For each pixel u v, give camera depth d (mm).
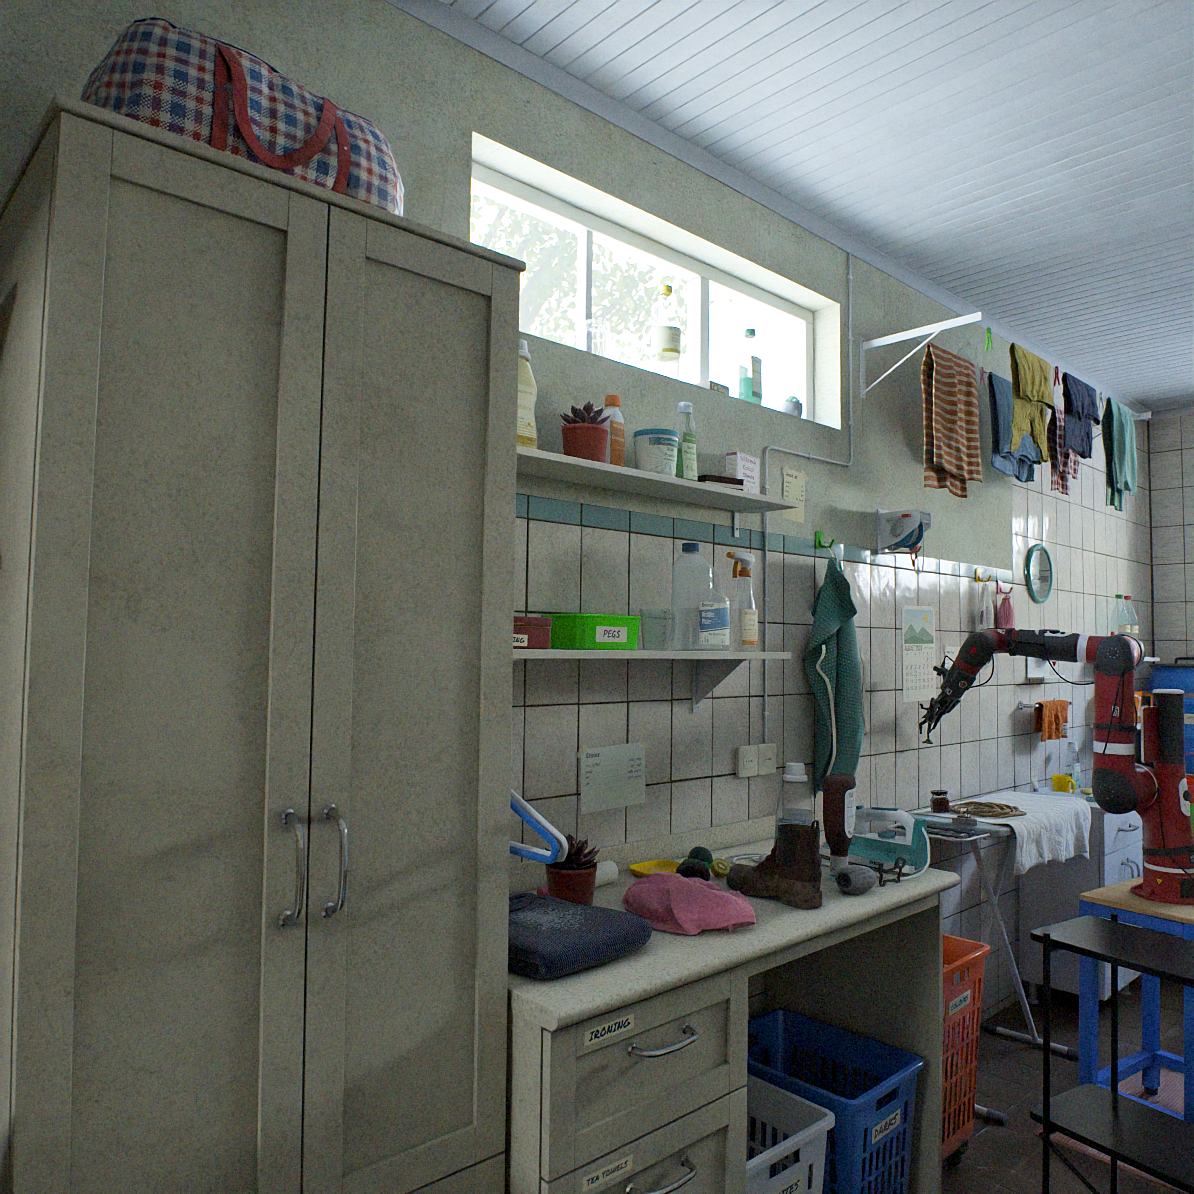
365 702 1240
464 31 1912
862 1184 1959
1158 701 2669
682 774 2315
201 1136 1073
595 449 1972
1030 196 2607
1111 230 2805
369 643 1247
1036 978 3570
